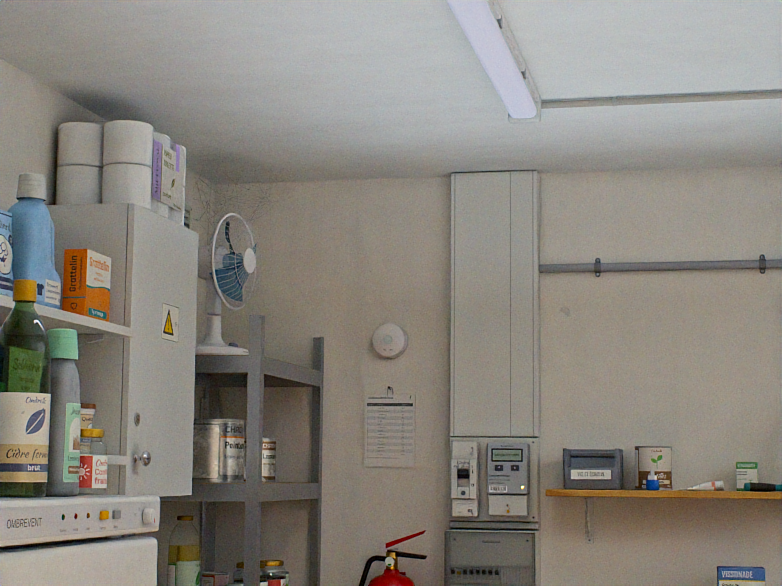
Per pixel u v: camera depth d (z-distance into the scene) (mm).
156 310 3283
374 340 4186
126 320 3138
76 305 2965
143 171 3246
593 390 4071
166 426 3331
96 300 3017
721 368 4005
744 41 2893
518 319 4075
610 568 4002
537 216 4103
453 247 4141
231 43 2940
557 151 3894
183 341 3449
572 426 4072
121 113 3526
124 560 2141
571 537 4034
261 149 3905
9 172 3093
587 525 3979
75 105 3424
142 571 2208
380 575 4015
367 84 3241
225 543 4243
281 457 4239
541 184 4175
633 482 4017
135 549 2183
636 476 3915
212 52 3005
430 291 4206
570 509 4044
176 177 3431
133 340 3148
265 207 4344
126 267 3158
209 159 4036
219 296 3748
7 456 1991
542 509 4061
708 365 4013
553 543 4043
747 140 3745
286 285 4300
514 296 4086
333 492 4193
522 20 2773
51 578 1903
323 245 4291
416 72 3140
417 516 4133
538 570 3981
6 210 3077
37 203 2861
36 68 3137
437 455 4142
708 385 4007
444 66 3091
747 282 4019
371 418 4191
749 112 3457
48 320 2762
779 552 3913
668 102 3298
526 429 4033
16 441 1994
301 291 4288
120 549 2128
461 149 3881
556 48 2953
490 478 3967
